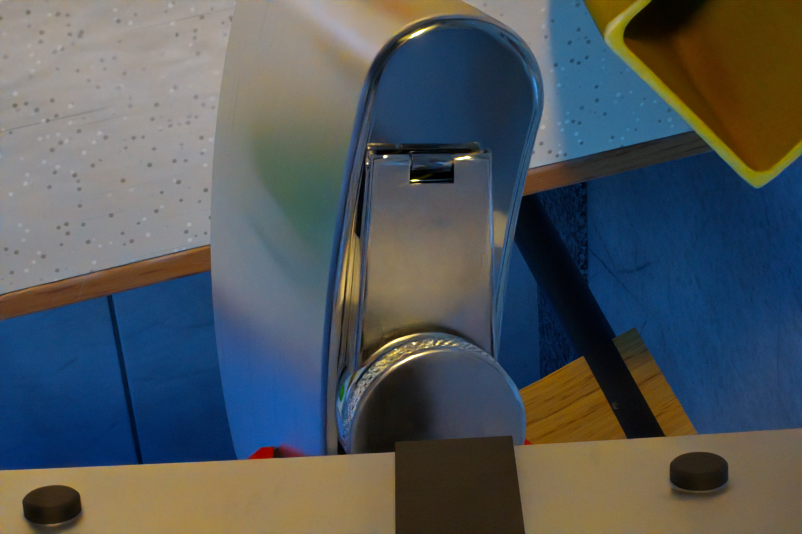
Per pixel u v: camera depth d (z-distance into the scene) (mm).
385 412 241
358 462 219
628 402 937
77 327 1620
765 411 1326
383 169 242
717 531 198
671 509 203
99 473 219
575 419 945
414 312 247
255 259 297
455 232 246
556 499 207
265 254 289
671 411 931
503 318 1750
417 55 244
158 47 656
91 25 644
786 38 668
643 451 217
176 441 1712
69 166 669
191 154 681
